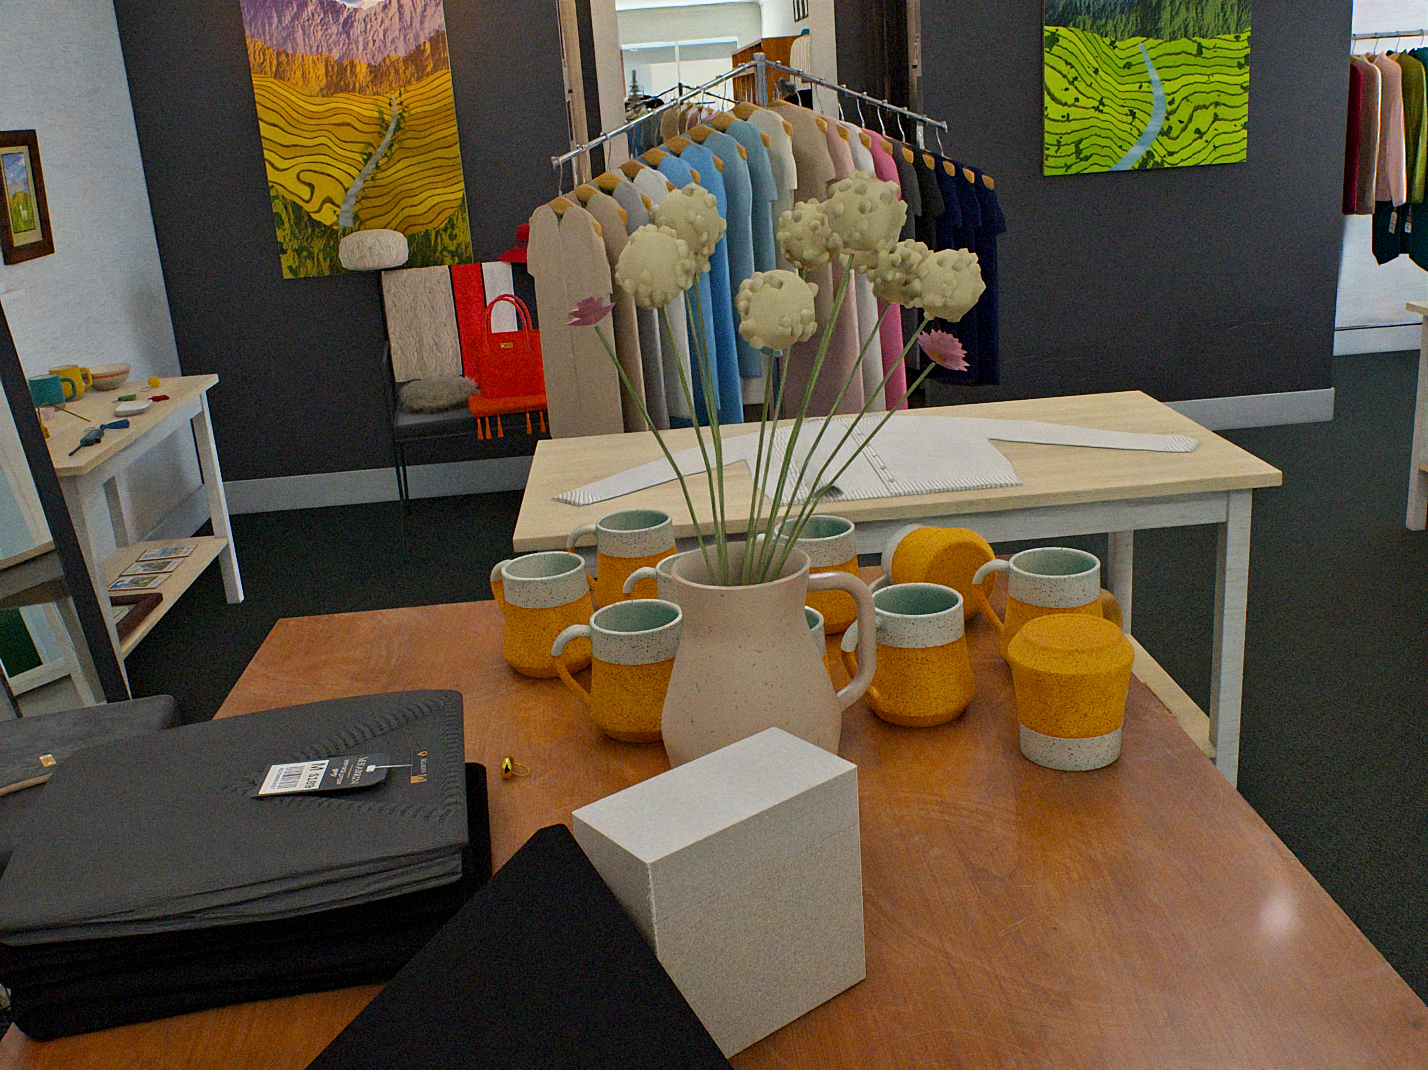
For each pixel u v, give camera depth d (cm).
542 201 503.0
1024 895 90.3
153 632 409.1
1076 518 233.5
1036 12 494.5
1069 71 498.4
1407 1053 73.1
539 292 355.3
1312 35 503.3
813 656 97.2
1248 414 544.6
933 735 113.3
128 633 343.8
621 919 63.0
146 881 81.6
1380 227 631.9
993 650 129.2
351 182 493.3
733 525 225.4
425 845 84.2
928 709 113.4
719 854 73.1
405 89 484.9
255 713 104.3
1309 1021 76.2
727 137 335.4
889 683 114.1
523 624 128.8
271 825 86.9
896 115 586.2
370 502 531.4
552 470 263.6
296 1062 79.1
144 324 478.8
